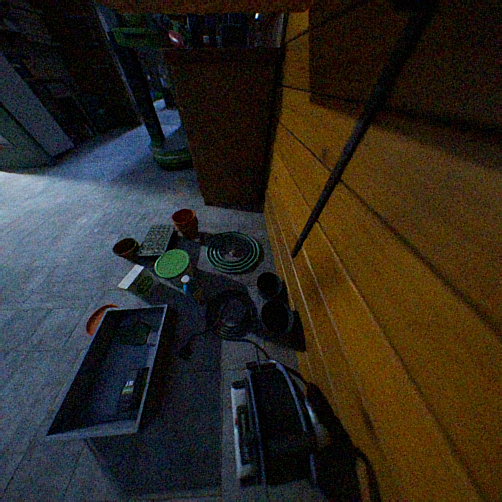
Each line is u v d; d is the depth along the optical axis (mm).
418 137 196
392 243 233
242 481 335
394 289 232
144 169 1952
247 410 373
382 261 249
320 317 442
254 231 1159
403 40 200
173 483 446
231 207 1372
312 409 350
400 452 229
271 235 1014
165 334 654
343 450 358
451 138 166
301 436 281
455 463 172
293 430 339
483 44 143
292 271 651
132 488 441
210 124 912
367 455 290
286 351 656
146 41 1140
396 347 231
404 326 219
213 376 603
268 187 1064
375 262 262
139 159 2186
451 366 172
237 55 695
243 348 664
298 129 551
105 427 461
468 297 157
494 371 143
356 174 296
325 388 425
